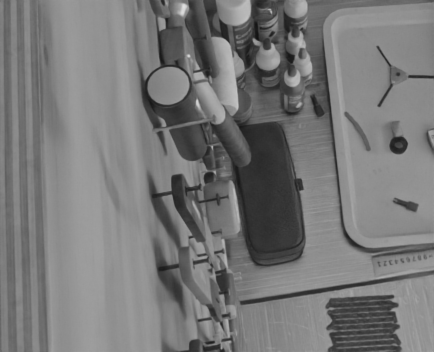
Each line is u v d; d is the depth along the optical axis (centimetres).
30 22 29.7
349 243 140.4
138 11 62.9
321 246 140.1
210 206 95.8
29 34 29.5
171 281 59.6
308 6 159.6
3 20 29.7
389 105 151.0
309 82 151.7
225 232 96.4
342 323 134.2
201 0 85.4
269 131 138.4
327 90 152.3
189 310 69.8
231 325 95.6
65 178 30.3
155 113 60.0
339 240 140.6
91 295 31.8
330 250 139.8
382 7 156.0
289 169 135.8
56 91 30.8
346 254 139.6
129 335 39.0
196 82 62.0
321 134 148.6
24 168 27.4
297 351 132.7
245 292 136.4
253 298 136.1
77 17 37.2
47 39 30.5
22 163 27.5
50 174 28.1
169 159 71.3
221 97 100.0
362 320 134.5
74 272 29.5
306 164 146.1
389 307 135.5
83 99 35.9
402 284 137.8
